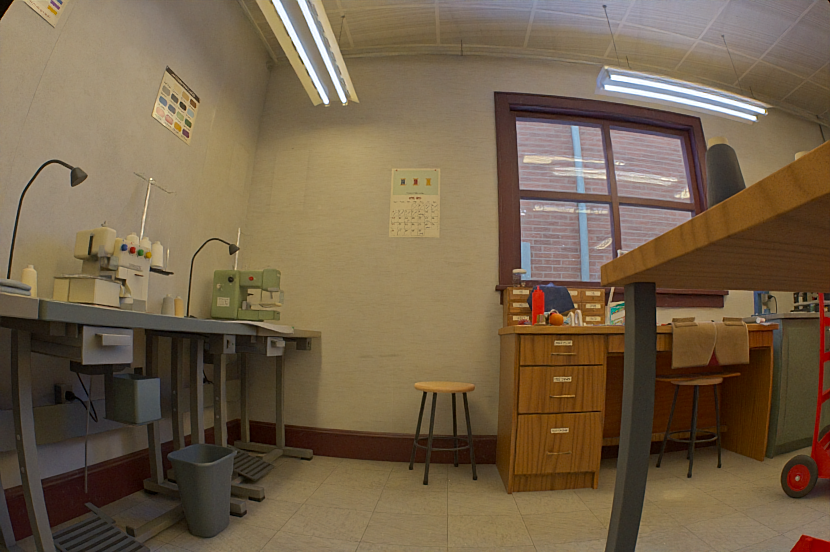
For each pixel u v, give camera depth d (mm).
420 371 2522
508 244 2563
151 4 1345
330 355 2562
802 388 1804
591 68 2684
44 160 980
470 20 2457
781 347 1856
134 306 1100
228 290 2121
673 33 2215
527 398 1912
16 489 786
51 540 631
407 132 2693
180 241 1929
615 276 606
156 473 1465
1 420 733
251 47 2440
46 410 932
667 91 2063
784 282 535
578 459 1863
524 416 1903
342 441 2484
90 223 1266
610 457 2378
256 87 2622
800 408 1791
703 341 1829
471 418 2475
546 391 1910
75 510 1039
